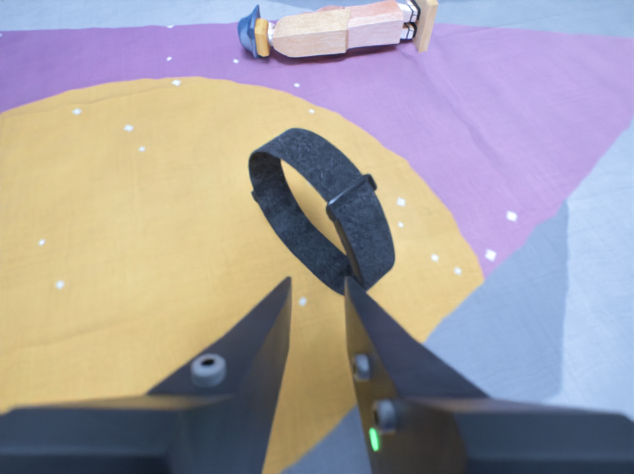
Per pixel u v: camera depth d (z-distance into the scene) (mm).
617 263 196
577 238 204
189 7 322
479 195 219
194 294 187
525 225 208
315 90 267
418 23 274
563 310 183
